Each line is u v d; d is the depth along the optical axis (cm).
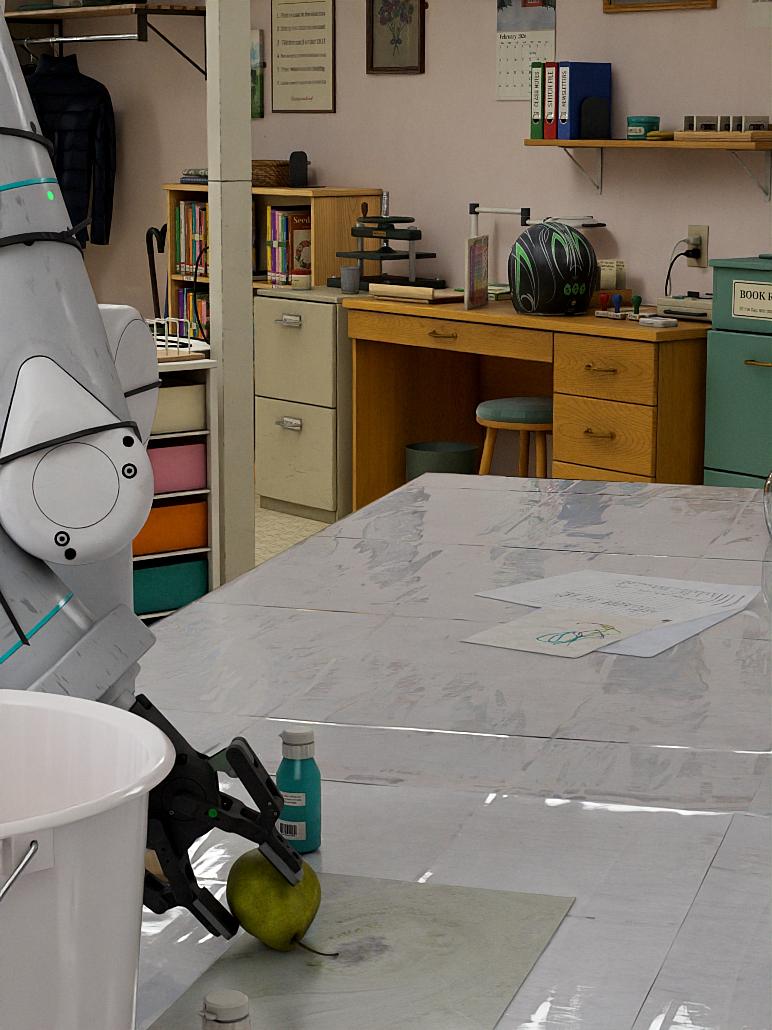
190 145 886.6
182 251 850.2
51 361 142.5
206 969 156.7
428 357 744.7
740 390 612.4
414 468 724.2
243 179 540.1
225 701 228.1
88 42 937.2
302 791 179.6
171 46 889.6
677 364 624.2
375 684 234.9
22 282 142.2
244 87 536.7
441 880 174.9
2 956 104.0
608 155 706.1
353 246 791.3
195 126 882.5
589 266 659.5
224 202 537.7
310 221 800.7
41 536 141.2
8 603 152.4
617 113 701.0
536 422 675.1
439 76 765.2
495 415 679.6
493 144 747.5
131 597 177.3
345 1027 146.4
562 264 655.5
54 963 106.1
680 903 169.7
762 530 321.9
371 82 794.2
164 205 905.6
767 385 604.6
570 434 648.0
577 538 315.7
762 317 606.1
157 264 914.2
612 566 296.2
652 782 200.6
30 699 124.6
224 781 200.6
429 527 324.0
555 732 216.8
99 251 947.9
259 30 839.7
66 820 103.3
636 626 260.5
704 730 217.5
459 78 757.3
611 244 709.2
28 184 143.3
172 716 222.4
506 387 749.6
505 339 665.5
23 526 141.1
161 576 506.6
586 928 164.7
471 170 757.5
